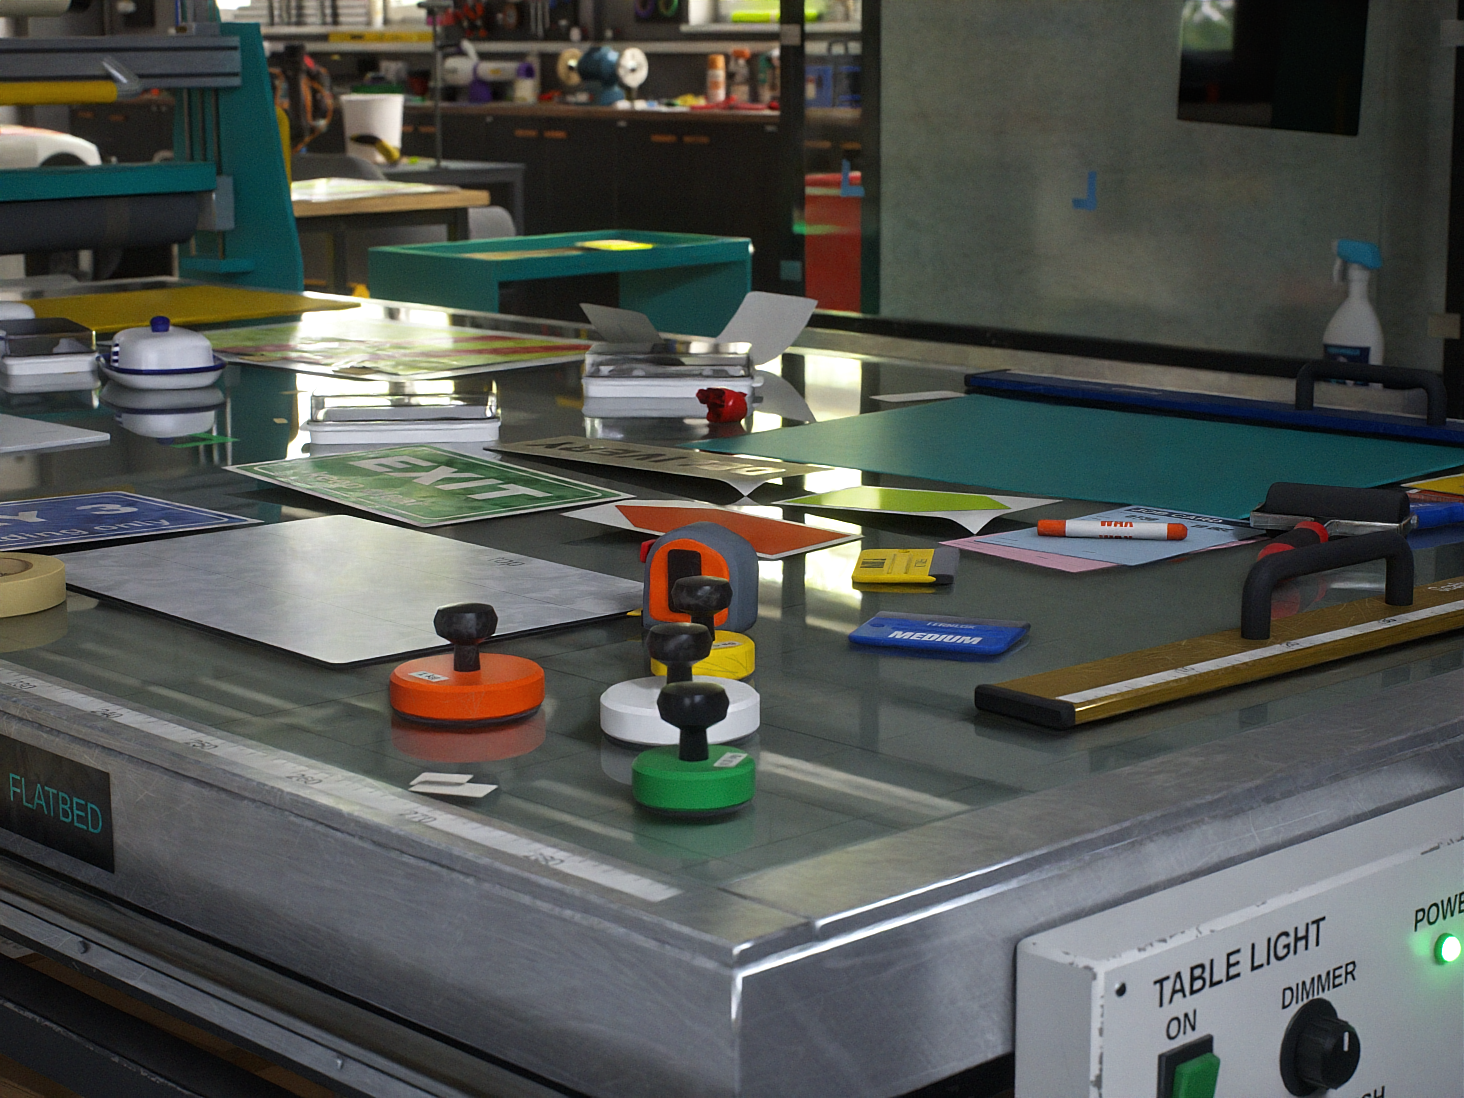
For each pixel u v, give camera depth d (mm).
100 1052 1533
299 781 1461
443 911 1353
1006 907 1320
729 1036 1208
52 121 15251
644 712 1517
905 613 1828
